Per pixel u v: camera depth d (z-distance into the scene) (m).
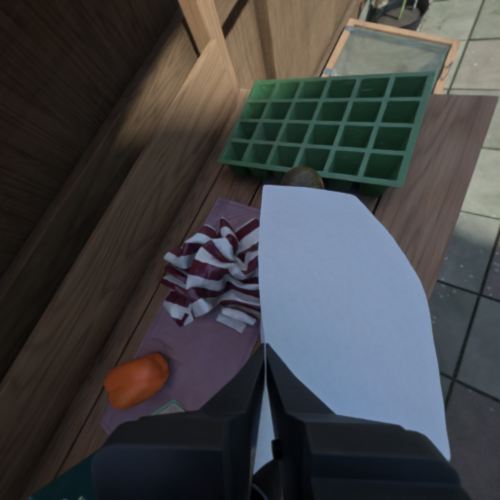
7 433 0.288
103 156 0.334
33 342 0.274
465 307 0.907
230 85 0.415
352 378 0.145
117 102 0.346
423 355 0.158
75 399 0.366
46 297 0.338
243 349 0.298
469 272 0.936
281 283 0.139
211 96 0.382
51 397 0.327
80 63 0.293
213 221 0.382
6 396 0.270
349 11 1.110
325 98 0.323
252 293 0.313
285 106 0.355
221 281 0.281
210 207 0.396
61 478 0.164
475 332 0.872
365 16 1.467
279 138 0.329
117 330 0.381
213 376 0.301
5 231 0.290
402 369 0.152
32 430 0.319
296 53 0.824
